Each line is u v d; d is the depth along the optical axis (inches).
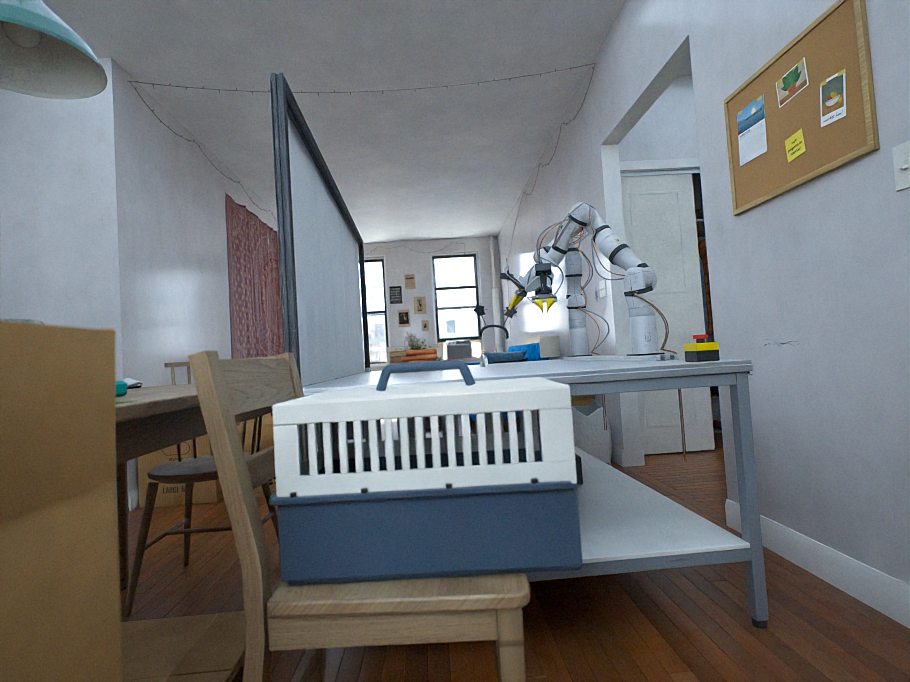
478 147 185.30
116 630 21.81
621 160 142.36
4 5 45.66
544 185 194.54
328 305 78.48
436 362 36.30
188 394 37.51
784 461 69.56
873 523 55.85
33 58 55.30
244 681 28.71
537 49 127.53
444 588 28.92
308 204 68.32
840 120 56.37
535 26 118.46
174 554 86.46
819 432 62.89
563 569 30.06
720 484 107.62
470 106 154.48
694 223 143.12
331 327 81.11
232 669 48.36
